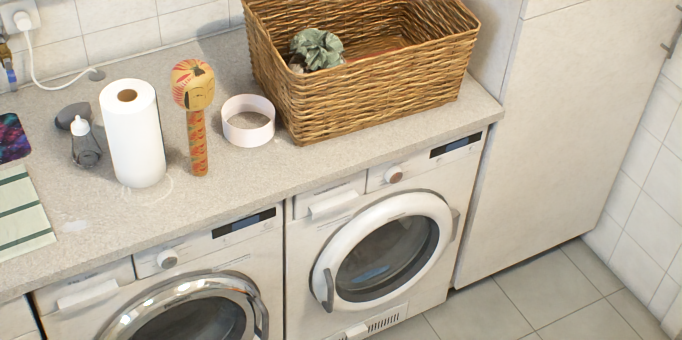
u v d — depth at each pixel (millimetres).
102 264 1697
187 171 1858
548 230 2676
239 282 2000
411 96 1973
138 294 1898
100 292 1773
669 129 2389
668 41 2260
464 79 2135
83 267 1675
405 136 1970
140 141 1718
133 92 1714
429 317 2674
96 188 1810
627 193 2641
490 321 2672
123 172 1784
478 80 2131
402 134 1975
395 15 2213
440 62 1923
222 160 1888
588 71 2161
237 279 1997
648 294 2704
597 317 2700
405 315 2617
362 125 1964
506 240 2575
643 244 2648
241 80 2095
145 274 1843
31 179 1821
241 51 2181
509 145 2211
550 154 2353
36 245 1686
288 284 2166
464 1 2075
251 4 1989
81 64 2095
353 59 2153
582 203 2668
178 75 1637
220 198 1804
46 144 1902
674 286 2579
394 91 1923
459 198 2305
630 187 2619
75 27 2016
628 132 2499
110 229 1728
